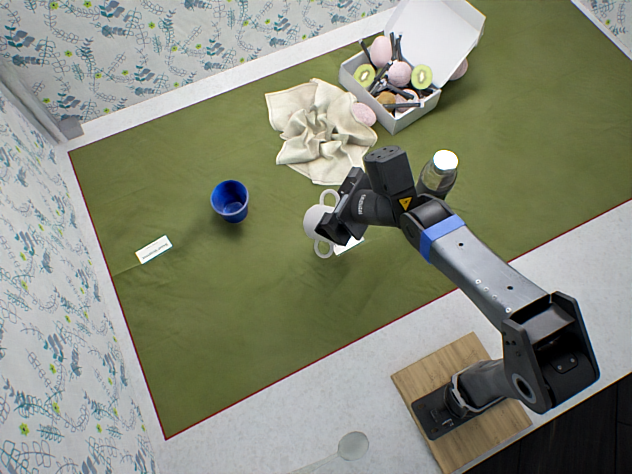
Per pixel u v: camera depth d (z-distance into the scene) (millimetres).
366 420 877
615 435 1534
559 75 1212
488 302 531
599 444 1522
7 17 864
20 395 534
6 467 459
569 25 1283
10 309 597
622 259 1007
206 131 1142
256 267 999
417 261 1005
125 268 998
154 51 1072
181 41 1083
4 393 507
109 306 966
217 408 885
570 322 496
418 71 1102
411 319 954
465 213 1051
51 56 968
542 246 1020
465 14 1022
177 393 896
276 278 989
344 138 1085
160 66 1115
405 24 1134
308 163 1095
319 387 901
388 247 1018
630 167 1100
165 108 1172
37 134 1046
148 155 1114
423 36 1111
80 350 746
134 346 932
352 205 773
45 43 938
